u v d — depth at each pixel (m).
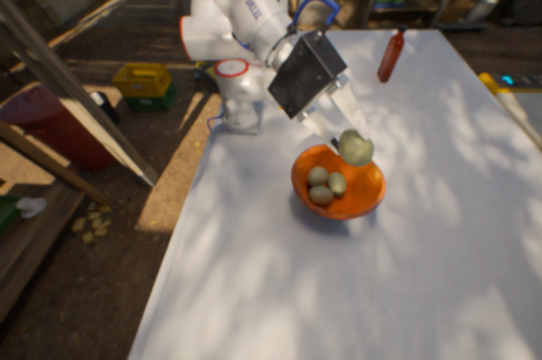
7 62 2.875
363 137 0.356
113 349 1.053
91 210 1.510
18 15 0.767
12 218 1.202
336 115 0.872
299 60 0.327
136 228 1.418
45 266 1.298
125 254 1.321
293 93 0.372
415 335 0.455
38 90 1.347
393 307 0.486
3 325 1.130
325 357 0.441
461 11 2.656
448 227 0.587
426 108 0.874
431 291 0.501
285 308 0.493
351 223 0.604
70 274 1.265
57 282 1.243
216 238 0.595
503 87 1.031
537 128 0.871
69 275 1.262
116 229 1.420
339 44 1.223
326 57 0.315
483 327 0.458
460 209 0.615
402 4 2.665
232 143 0.805
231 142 0.808
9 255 1.096
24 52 0.816
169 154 1.784
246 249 0.574
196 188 0.698
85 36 3.271
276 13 0.324
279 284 0.522
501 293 0.493
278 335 0.465
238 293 0.515
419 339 0.451
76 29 3.439
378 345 0.448
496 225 0.584
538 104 0.954
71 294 1.203
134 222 1.444
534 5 2.686
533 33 2.744
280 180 0.699
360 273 0.529
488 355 0.432
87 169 1.669
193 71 2.546
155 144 1.863
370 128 0.821
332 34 1.301
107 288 1.214
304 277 0.529
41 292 1.215
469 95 0.911
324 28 0.297
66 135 1.395
